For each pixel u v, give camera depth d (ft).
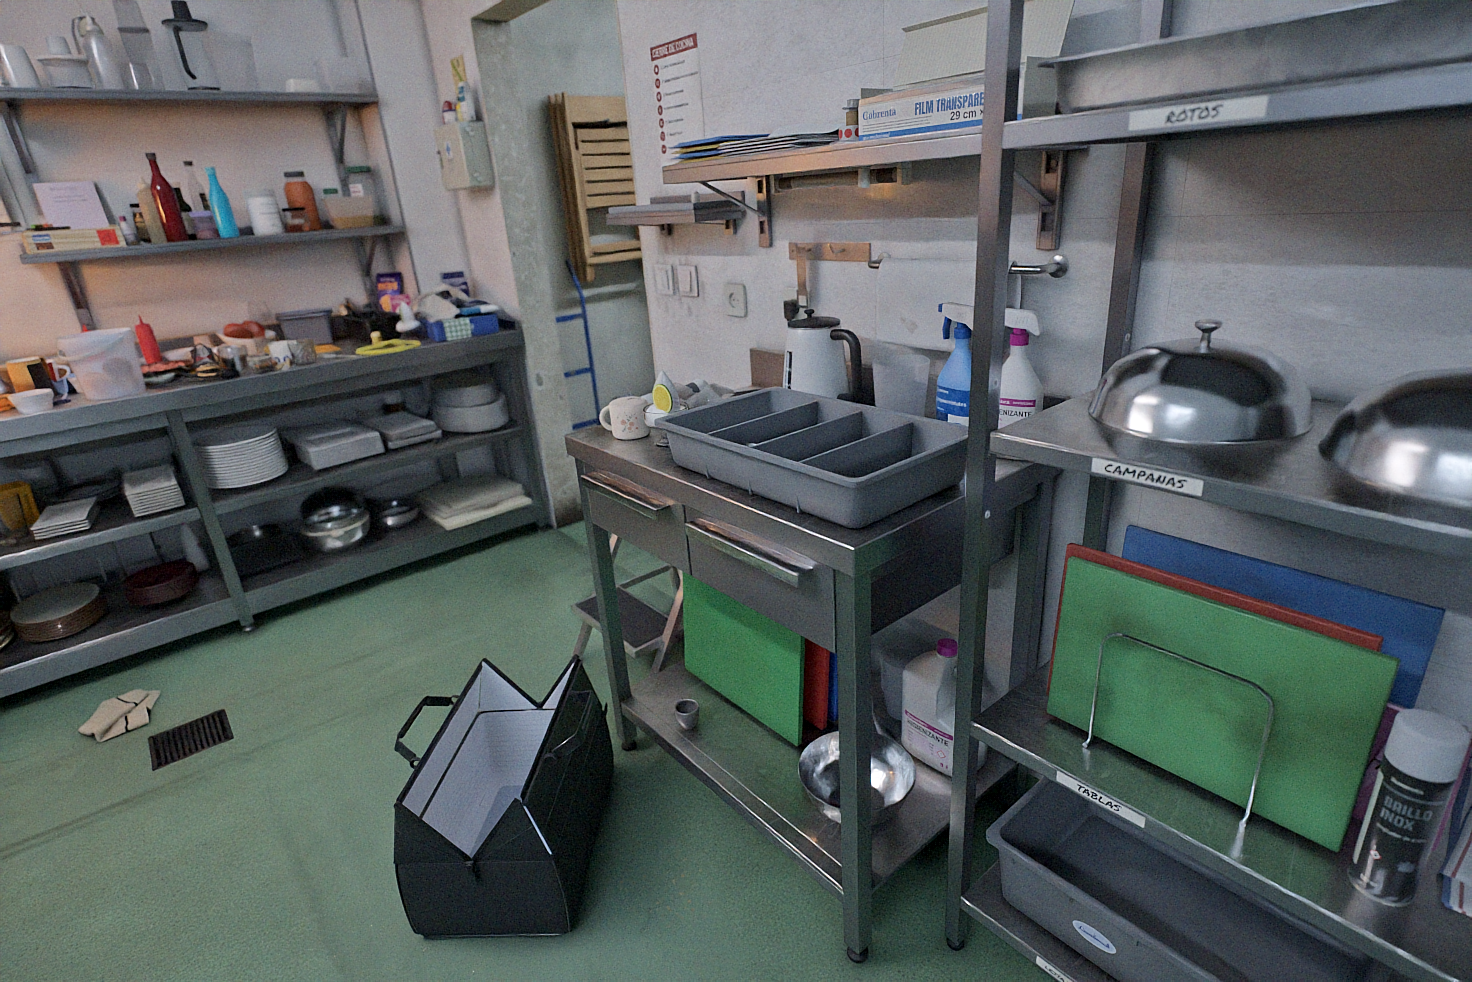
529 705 6.313
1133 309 4.203
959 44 4.274
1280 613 3.279
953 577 4.614
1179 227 3.941
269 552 10.051
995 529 4.793
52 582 9.823
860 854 4.464
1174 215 3.943
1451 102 2.096
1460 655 3.553
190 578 9.105
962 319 4.662
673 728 6.214
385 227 10.290
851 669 3.987
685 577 6.605
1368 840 2.994
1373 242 3.370
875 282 5.566
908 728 5.671
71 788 6.877
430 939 5.193
